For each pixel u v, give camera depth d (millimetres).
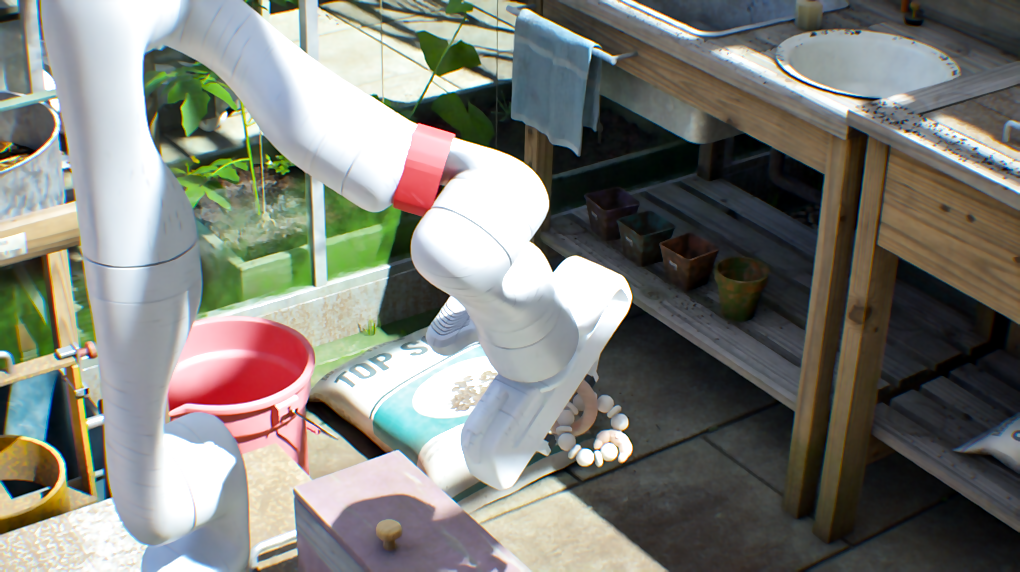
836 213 2707
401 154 1104
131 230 1179
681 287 3323
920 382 3083
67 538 1803
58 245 2336
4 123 2575
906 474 3148
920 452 2797
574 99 3145
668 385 3427
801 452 2953
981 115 2561
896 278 3384
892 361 3087
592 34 3163
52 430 2929
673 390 3410
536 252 1184
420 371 3233
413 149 1105
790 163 4200
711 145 3742
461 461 3028
